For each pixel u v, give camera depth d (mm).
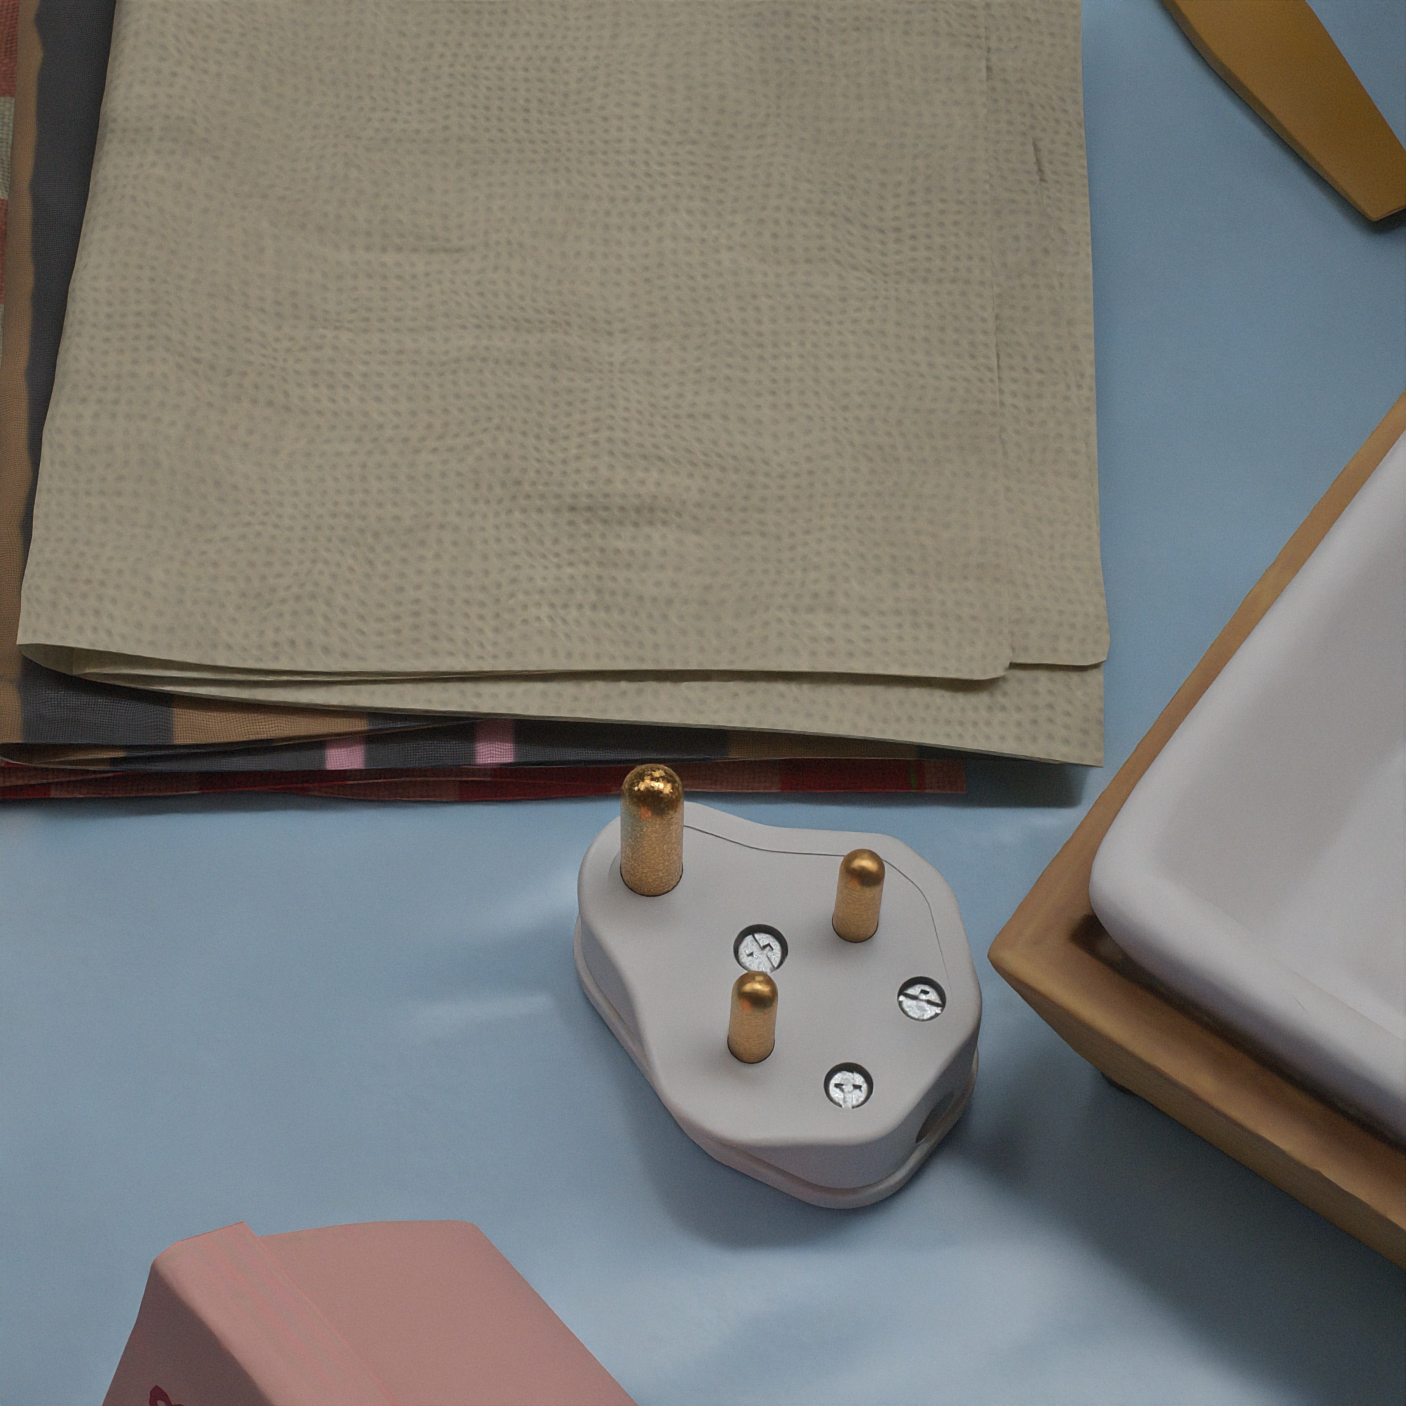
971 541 393
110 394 387
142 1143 369
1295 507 415
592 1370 350
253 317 400
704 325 406
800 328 406
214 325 397
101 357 389
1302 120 441
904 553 391
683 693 383
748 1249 364
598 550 389
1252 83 444
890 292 410
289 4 424
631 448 396
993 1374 358
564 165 418
